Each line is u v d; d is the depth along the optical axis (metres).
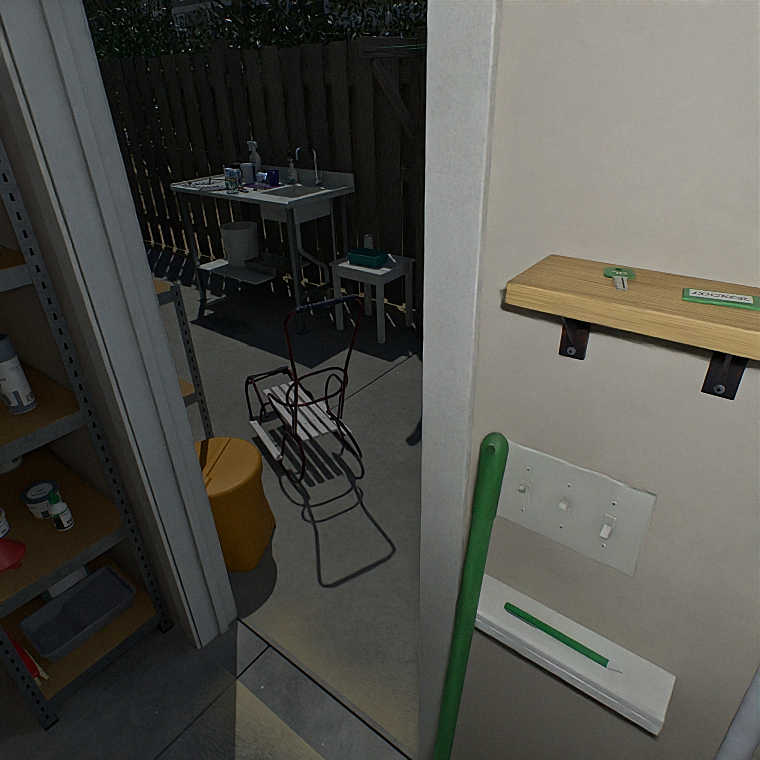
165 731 1.530
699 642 0.553
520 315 0.523
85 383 1.337
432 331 0.582
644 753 0.672
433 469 0.674
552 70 0.417
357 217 4.132
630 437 0.505
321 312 4.197
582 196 0.442
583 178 0.436
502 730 0.851
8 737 1.529
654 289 0.393
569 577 0.627
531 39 0.417
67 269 1.118
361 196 3.951
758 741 0.487
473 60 0.437
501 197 0.485
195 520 1.544
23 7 0.908
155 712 1.577
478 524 0.581
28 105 0.958
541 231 0.475
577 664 0.602
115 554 1.958
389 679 1.641
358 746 1.480
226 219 5.045
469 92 0.450
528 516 0.620
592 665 0.601
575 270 0.435
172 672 1.682
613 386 0.494
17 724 1.559
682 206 0.401
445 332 0.571
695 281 0.405
